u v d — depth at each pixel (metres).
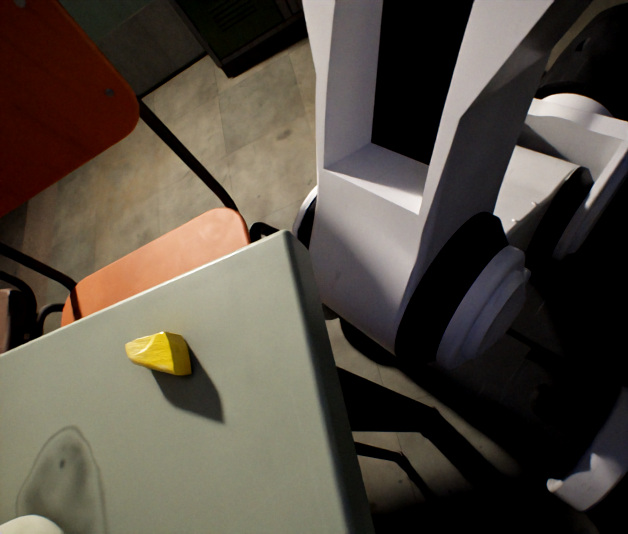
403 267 0.277
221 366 0.173
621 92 0.533
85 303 0.672
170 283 0.203
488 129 0.235
